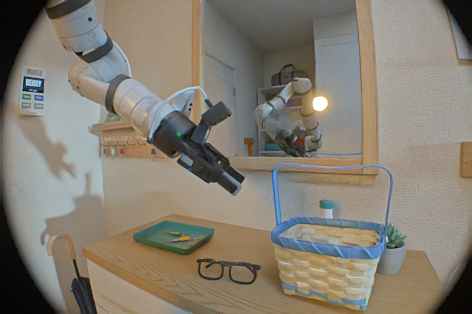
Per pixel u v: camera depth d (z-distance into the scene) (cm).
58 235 75.3
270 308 33.6
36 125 81.2
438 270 46.9
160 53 86.1
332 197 59.0
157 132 34.1
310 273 32.6
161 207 89.5
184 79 80.7
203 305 34.4
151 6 88.1
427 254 48.4
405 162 50.5
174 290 38.2
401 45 49.3
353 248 28.8
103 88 33.4
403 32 48.8
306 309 32.9
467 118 43.4
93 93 34.1
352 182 56.5
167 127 33.8
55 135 88.7
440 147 46.7
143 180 93.9
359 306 29.8
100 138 108.6
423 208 48.9
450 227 45.8
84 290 79.3
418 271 39.6
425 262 42.4
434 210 47.7
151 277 42.1
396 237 41.2
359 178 55.7
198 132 35.9
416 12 46.8
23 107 73.9
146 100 34.4
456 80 44.0
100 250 52.2
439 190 47.1
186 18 79.3
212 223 73.3
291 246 33.3
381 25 51.0
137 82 36.0
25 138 77.1
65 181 92.7
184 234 63.8
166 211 88.2
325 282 31.6
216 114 34.4
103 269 48.6
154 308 40.5
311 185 61.4
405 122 50.2
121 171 101.1
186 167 31.2
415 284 35.6
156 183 90.1
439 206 47.1
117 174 102.8
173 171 85.3
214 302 35.2
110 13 102.8
